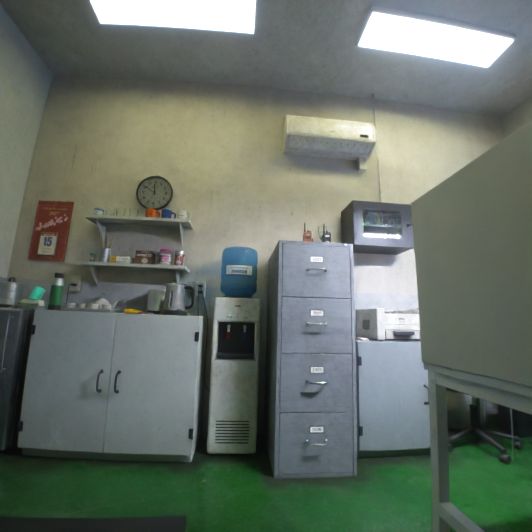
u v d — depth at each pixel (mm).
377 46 2112
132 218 2098
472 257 837
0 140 1971
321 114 2625
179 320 1706
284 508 1216
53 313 1651
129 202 2314
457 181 909
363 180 2529
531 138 650
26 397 1551
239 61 2353
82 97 2461
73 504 1154
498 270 742
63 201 2256
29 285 2124
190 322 1710
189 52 2273
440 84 2476
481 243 804
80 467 1459
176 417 1603
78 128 2401
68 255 2192
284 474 1466
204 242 2302
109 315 1677
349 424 1541
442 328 955
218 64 2387
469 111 2778
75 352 1622
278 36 2117
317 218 2422
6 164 2047
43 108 2399
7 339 1582
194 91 2561
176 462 1588
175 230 2301
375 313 1904
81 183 2310
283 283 1659
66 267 2174
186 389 1636
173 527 1043
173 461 1590
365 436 1694
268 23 2017
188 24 1993
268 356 1986
